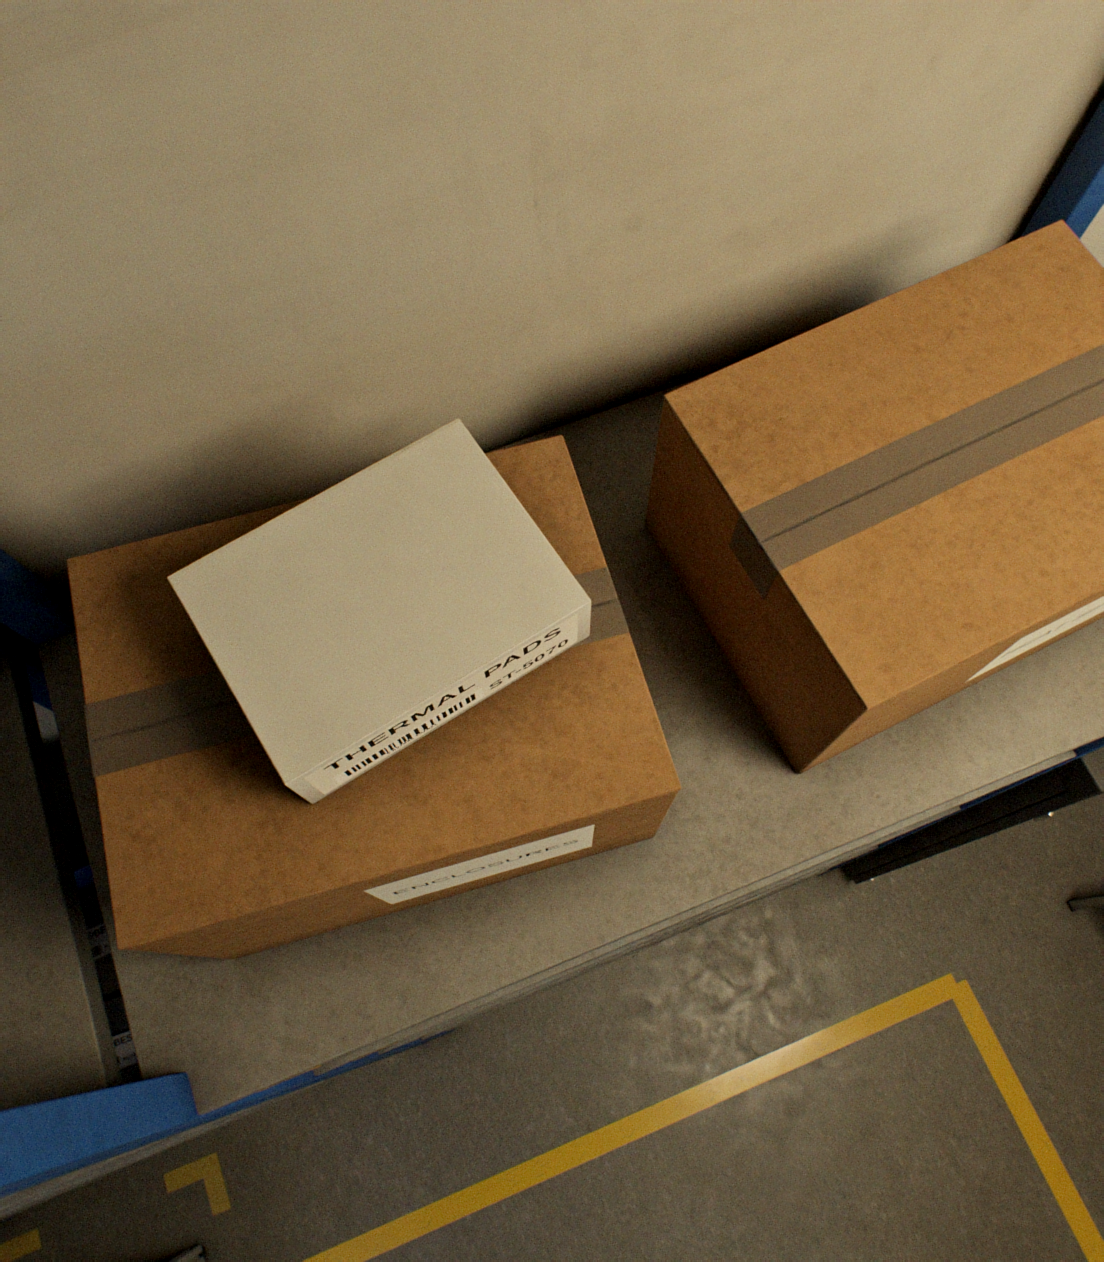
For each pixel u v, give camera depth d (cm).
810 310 91.1
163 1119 65.2
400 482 58.9
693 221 73.4
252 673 54.9
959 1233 209.6
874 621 62.1
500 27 52.9
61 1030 72.9
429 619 55.9
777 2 58.4
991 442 66.4
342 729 53.7
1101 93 78.3
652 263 76.0
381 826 57.9
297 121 53.3
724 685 81.6
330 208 59.5
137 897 56.6
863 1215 210.8
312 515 58.2
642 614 83.8
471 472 59.1
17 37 44.2
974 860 236.0
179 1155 215.3
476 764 59.1
